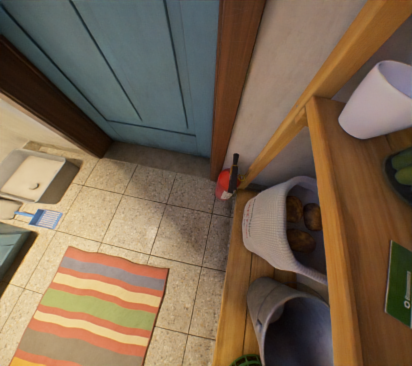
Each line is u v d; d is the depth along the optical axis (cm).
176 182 78.0
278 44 18.5
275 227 31.0
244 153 47.4
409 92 13.4
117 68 40.7
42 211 66.6
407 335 8.6
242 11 15.5
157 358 48.4
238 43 18.5
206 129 59.4
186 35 29.6
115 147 84.9
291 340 39.1
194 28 28.1
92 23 30.7
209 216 71.4
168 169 80.5
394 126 12.2
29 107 45.0
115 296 55.0
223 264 62.8
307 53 18.8
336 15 14.8
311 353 33.9
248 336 45.4
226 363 42.2
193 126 60.5
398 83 13.7
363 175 13.9
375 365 7.9
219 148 45.5
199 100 45.9
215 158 52.6
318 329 35.6
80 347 47.7
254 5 14.8
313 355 33.3
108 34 32.0
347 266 10.3
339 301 9.9
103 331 50.1
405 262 10.4
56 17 30.1
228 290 50.8
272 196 35.8
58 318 50.7
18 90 41.4
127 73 41.3
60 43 35.6
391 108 11.2
